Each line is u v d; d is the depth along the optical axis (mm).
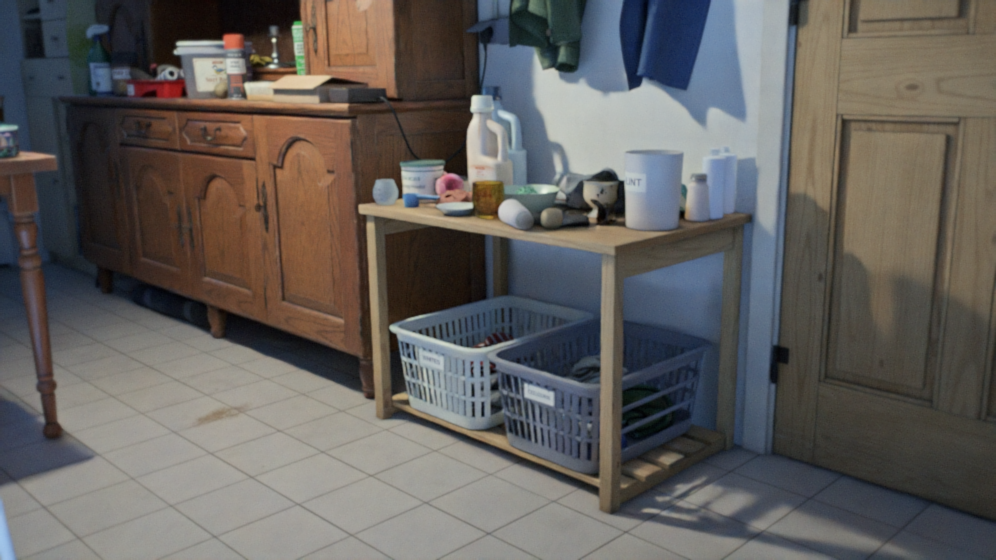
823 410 2165
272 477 2203
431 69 2654
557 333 2392
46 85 4307
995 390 1896
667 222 1987
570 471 2111
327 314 2724
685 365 2427
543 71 2605
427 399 2446
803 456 2223
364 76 2659
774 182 2137
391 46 2550
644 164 1955
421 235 2706
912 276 1967
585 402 2022
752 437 2298
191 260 3274
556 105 2592
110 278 4039
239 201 2958
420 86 2627
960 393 1933
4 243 4604
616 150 2468
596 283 2599
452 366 2323
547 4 2328
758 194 2172
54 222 4542
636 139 2416
